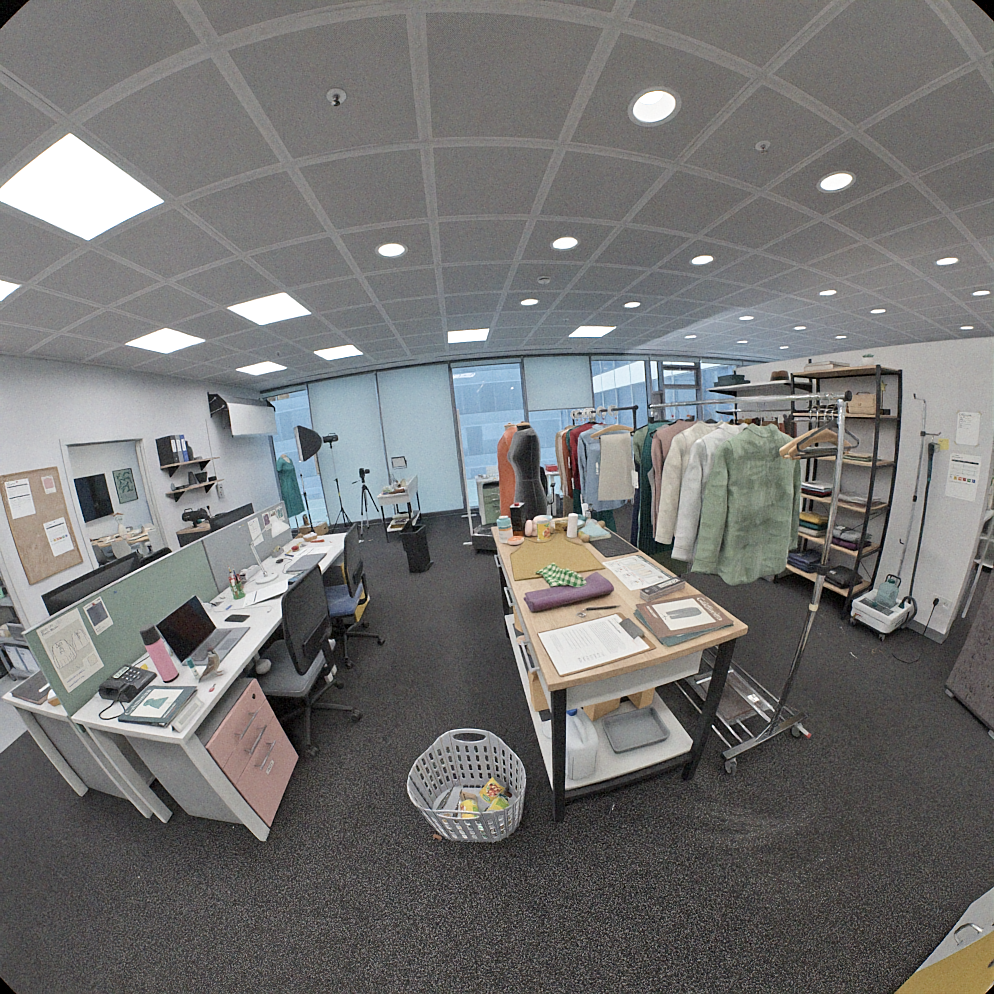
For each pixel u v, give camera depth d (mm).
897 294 1858
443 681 2007
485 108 814
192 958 365
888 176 704
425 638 2501
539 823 1059
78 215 596
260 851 853
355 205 1289
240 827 935
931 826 458
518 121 888
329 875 817
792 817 800
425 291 2567
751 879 646
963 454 1099
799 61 396
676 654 863
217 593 1780
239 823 938
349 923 651
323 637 1541
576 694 919
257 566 2176
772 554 1249
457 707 1775
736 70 521
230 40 324
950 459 1191
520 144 1018
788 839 727
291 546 2730
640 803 1073
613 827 993
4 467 1129
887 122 448
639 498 1992
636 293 2877
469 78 672
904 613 1436
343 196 1199
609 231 1764
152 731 710
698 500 1316
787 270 1990
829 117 562
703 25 394
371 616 2868
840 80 392
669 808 1019
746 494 1159
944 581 1253
